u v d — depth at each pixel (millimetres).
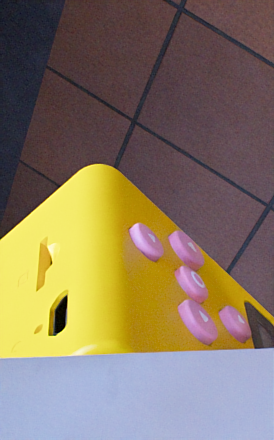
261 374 82
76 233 130
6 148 1794
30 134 1737
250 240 1639
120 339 109
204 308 135
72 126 1671
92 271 120
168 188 1654
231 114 1483
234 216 1620
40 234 139
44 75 1624
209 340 127
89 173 143
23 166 1804
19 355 118
